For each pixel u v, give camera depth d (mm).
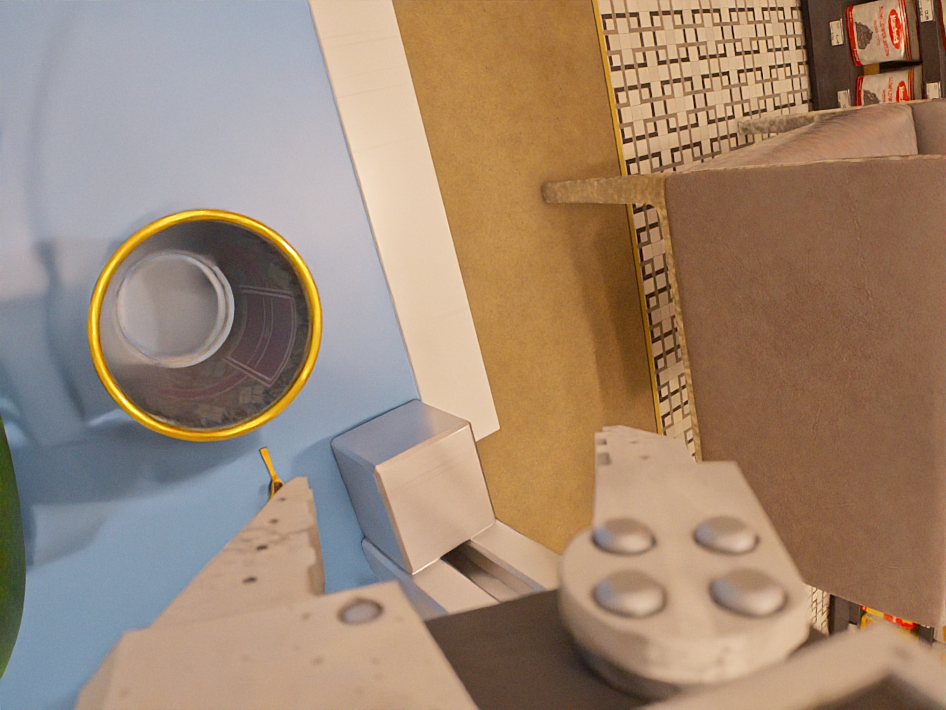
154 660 53
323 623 58
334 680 51
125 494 184
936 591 841
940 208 667
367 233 217
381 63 213
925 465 791
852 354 822
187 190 182
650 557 60
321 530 223
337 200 209
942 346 721
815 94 1707
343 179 209
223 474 201
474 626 63
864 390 827
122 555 186
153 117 174
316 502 220
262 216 196
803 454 947
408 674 51
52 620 176
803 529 999
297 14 192
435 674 51
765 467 1020
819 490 946
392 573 211
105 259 173
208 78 181
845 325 815
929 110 1151
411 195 227
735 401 1022
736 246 909
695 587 54
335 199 208
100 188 169
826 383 871
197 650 55
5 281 159
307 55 196
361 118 212
